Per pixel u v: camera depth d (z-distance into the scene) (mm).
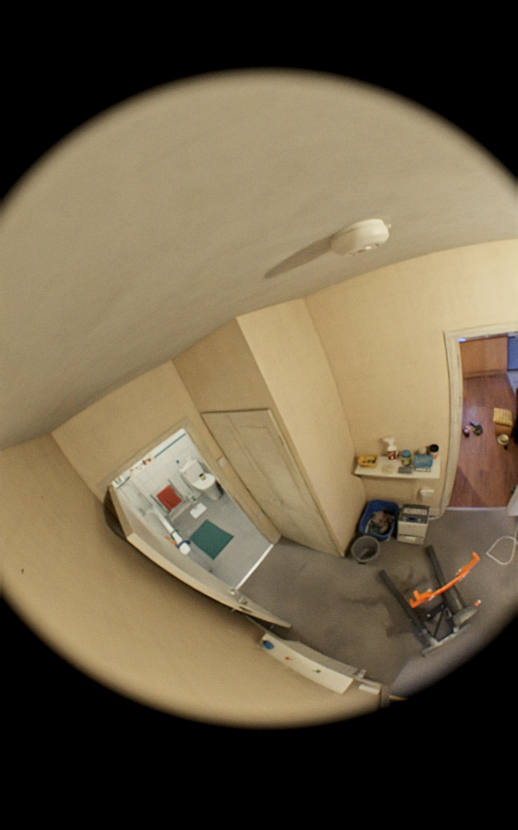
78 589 236
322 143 63
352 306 1293
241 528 2793
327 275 741
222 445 1825
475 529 1164
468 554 1010
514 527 818
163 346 725
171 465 3655
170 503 3431
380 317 1214
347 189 131
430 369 1156
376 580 1367
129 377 1078
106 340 281
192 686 147
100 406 1210
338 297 1318
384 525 1816
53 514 404
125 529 657
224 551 2459
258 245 231
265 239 218
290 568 1914
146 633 284
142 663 148
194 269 223
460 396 1167
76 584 246
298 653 597
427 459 1325
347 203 163
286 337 1274
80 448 1065
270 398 1153
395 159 75
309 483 1370
